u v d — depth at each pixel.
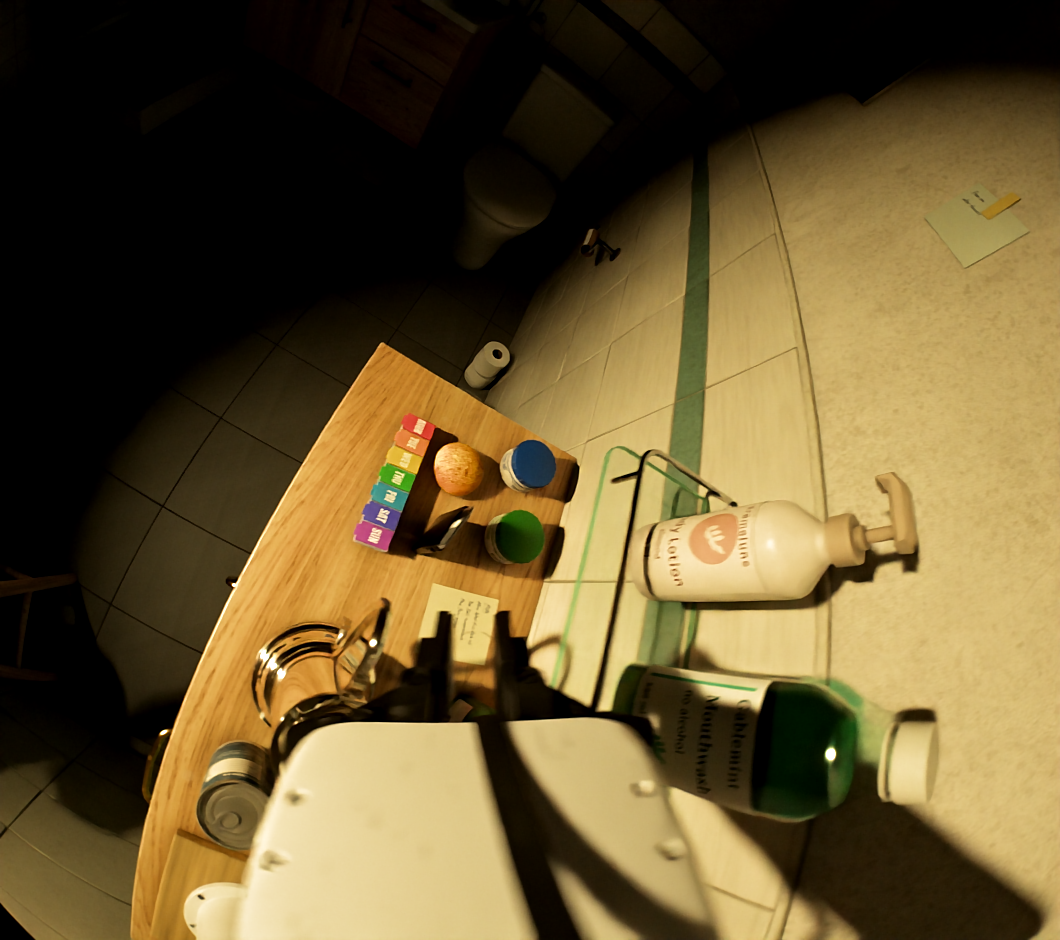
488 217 1.371
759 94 0.912
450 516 0.476
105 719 0.585
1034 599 0.150
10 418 0.644
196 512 0.921
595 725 0.103
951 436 0.246
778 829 0.189
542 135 1.505
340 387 1.277
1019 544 0.173
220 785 0.224
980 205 0.281
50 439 0.716
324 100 1.444
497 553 0.531
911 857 0.119
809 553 0.213
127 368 0.902
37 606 0.573
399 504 0.485
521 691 0.126
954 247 0.297
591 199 1.866
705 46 1.197
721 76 1.271
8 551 0.559
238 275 1.180
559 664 0.254
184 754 0.272
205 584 0.876
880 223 0.396
